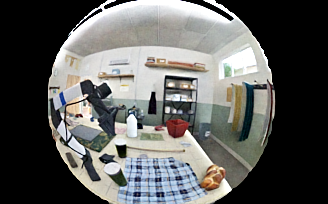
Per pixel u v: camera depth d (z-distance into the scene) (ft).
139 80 9.201
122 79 9.144
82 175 0.588
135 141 2.611
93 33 4.451
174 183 1.073
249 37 2.146
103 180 0.818
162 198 0.711
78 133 1.937
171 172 1.386
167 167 1.546
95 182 0.651
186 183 1.041
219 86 8.157
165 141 2.786
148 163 1.648
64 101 0.657
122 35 6.243
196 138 8.803
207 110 9.605
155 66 9.027
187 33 5.921
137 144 2.444
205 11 2.673
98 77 9.025
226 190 0.458
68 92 0.711
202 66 8.345
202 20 3.763
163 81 9.265
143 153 2.026
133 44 8.312
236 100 4.456
